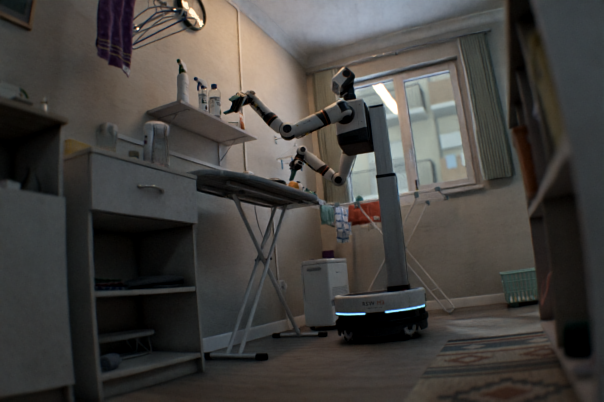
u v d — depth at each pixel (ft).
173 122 8.290
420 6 12.427
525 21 3.004
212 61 9.989
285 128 8.312
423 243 13.041
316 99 14.887
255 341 9.434
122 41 6.099
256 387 5.090
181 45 8.967
